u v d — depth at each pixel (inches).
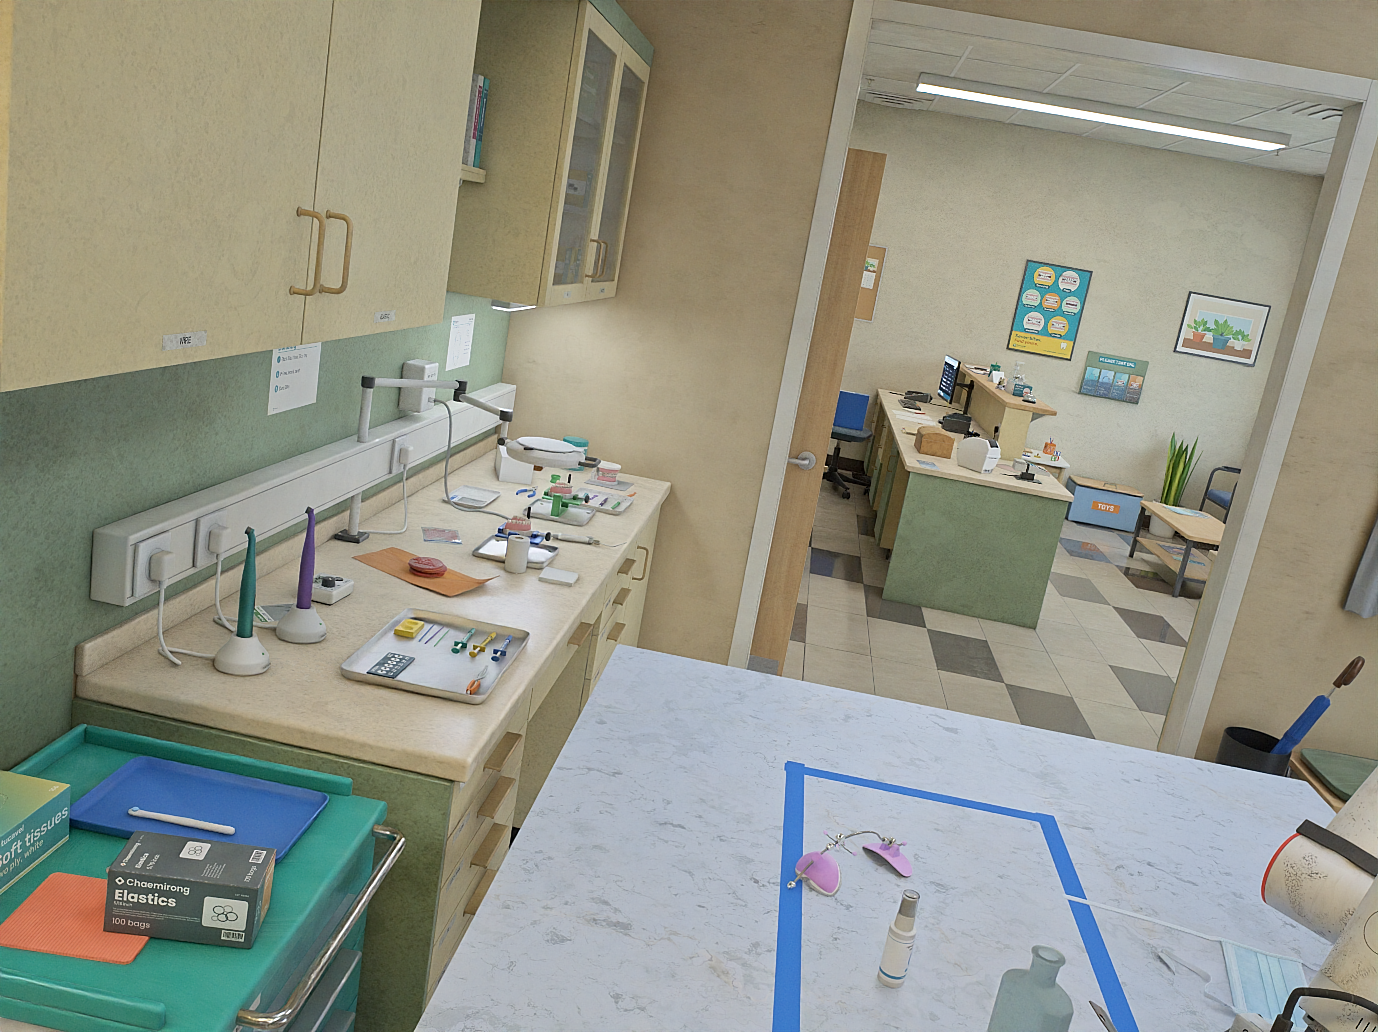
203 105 45.18
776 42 135.58
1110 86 271.25
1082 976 53.52
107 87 39.16
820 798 66.86
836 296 153.74
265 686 70.08
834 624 219.86
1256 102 258.73
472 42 74.30
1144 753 82.53
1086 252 363.65
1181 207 357.37
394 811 66.17
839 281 153.26
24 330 37.44
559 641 87.20
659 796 63.73
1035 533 235.89
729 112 137.95
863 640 213.37
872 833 63.77
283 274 54.74
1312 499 139.66
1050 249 364.75
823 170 137.89
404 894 67.30
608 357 146.18
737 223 140.67
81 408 62.58
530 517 119.57
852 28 134.03
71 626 65.54
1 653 59.80
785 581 163.14
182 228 45.44
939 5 132.59
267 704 67.78
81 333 40.43
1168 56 130.65
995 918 57.24
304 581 77.22
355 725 67.14
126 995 44.28
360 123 59.93
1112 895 61.51
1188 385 368.75
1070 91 286.81
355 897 55.31
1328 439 137.91
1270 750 143.17
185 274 46.32
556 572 101.43
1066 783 74.98
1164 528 367.77
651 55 136.35
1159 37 130.54
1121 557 326.76
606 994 46.48
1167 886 63.53
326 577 85.62
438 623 85.14
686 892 54.80
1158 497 377.58
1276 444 138.53
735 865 57.98
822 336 155.13
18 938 47.43
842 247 152.28
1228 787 78.98
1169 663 232.68
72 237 38.91
